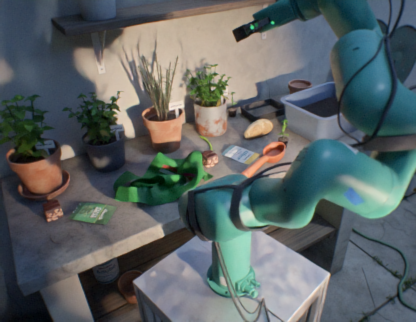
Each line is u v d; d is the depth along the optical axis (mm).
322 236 1621
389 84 482
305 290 883
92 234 972
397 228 2103
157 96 1265
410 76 2243
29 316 1566
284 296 871
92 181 1181
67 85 1202
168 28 1292
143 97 1366
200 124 1383
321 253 1819
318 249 1831
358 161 488
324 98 1510
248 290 852
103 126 1119
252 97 1649
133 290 1413
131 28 1225
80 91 1234
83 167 1255
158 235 1007
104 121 1114
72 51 1162
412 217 2175
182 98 1458
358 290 1762
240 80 1568
